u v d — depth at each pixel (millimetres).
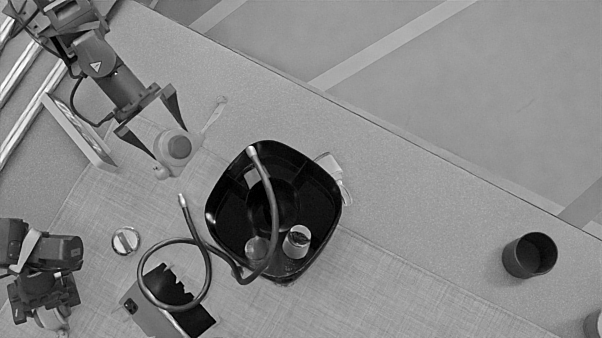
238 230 1481
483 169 2359
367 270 1563
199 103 1634
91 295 1555
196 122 1626
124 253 1562
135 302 1527
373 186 1598
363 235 1578
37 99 1620
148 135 1620
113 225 1583
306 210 1489
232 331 1540
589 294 1553
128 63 1653
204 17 2459
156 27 1668
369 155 1611
